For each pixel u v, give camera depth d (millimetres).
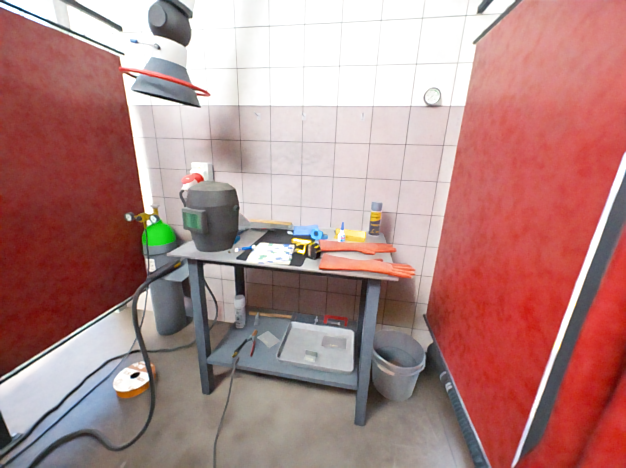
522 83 833
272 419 1272
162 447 1141
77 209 1348
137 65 1556
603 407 510
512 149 856
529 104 790
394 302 1681
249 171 1613
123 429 1209
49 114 1197
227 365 1302
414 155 1418
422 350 1415
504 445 784
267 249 1163
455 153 1379
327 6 1301
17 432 1181
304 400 1373
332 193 1557
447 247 1350
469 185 1151
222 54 1453
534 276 711
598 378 499
